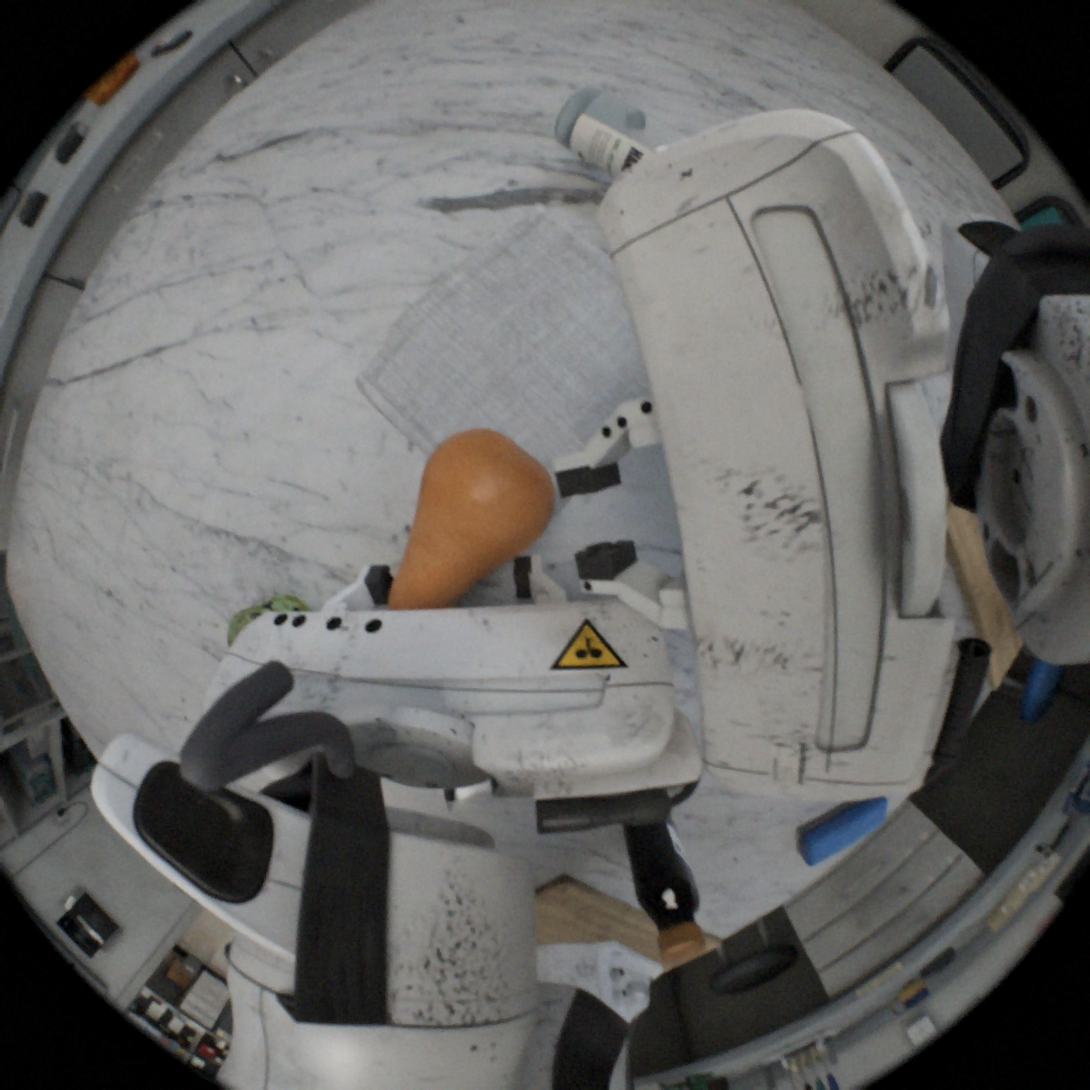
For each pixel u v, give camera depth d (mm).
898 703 68
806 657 84
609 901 294
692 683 271
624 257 85
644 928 299
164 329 242
